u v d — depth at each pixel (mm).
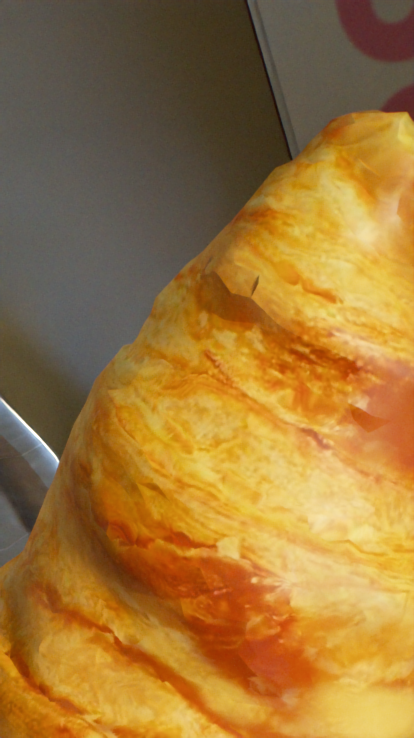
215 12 242
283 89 186
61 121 257
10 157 263
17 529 300
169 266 267
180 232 264
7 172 264
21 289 276
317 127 188
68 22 248
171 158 257
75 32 248
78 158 260
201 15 243
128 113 254
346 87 184
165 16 244
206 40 245
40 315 278
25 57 252
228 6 241
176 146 255
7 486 292
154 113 253
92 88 253
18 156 262
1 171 264
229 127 252
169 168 258
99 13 246
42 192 265
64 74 253
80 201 264
